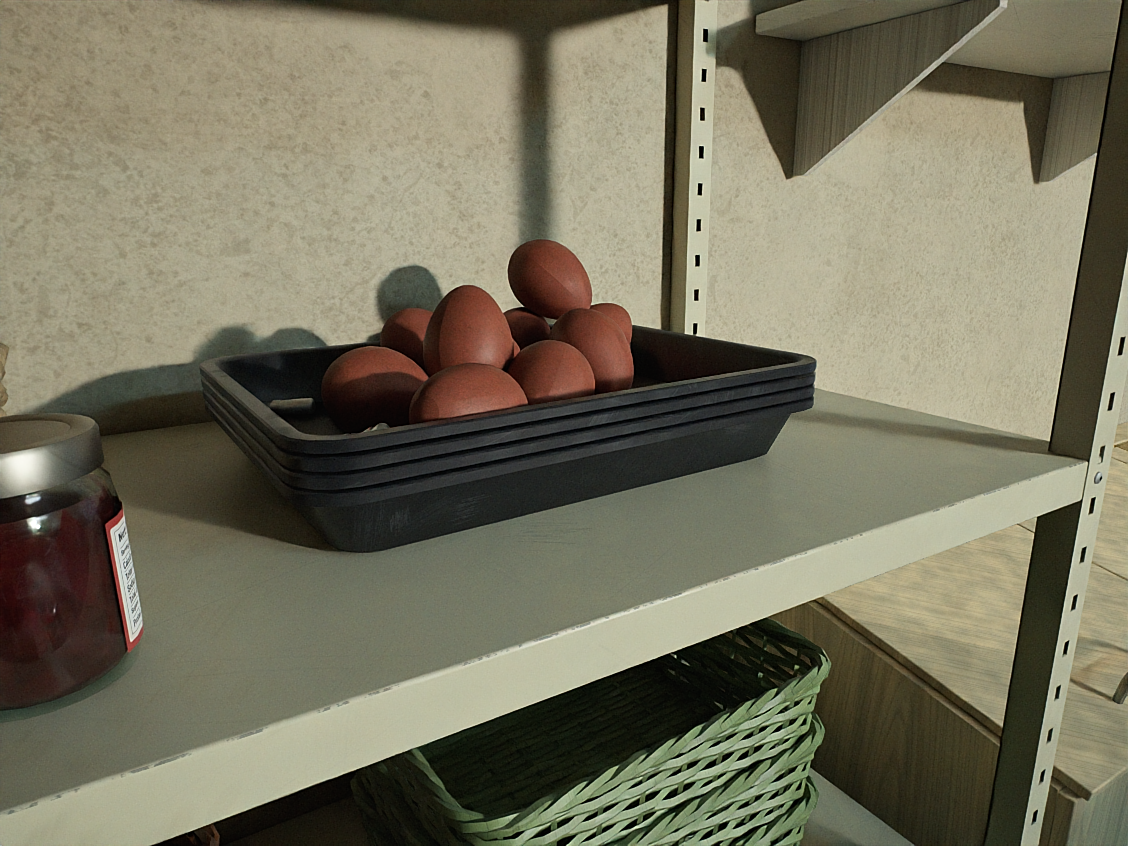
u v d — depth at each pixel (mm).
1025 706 599
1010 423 1348
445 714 300
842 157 989
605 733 709
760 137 911
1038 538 571
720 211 904
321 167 664
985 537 1082
